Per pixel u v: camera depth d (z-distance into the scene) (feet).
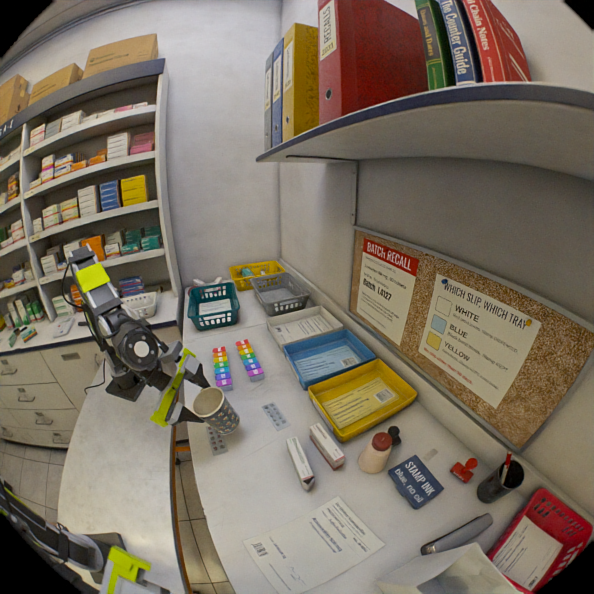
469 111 0.432
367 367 2.153
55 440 2.137
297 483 1.205
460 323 1.381
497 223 1.052
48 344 1.886
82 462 0.942
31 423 1.748
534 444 0.787
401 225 1.793
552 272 0.777
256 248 4.472
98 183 2.651
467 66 0.473
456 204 1.289
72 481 0.716
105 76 1.471
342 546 0.763
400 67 0.907
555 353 0.746
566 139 0.282
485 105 0.357
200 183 3.558
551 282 0.789
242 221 4.154
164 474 1.171
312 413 1.782
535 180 0.754
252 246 4.421
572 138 0.253
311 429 1.470
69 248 2.305
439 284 1.511
